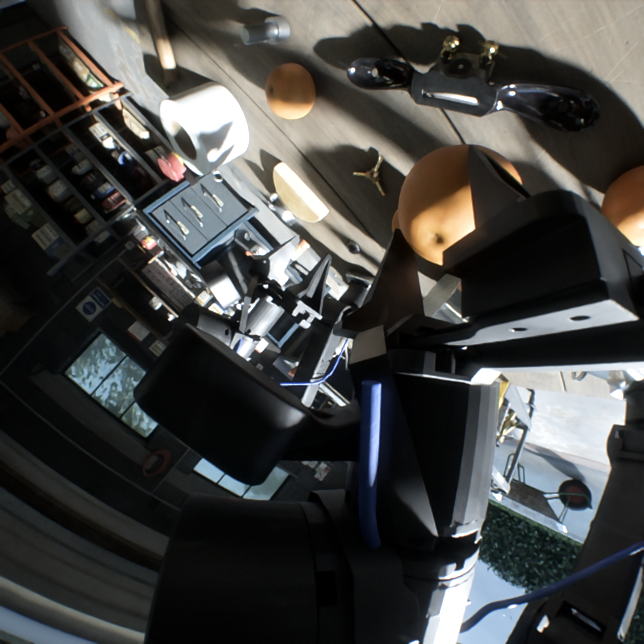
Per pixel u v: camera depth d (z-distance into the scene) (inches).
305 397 19.22
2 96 53.23
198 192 73.26
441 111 8.08
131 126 71.77
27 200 54.48
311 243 22.60
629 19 2.76
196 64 12.55
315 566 2.00
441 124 8.43
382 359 2.57
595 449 55.32
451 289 11.41
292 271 88.08
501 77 5.85
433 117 8.40
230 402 2.13
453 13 5.13
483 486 2.36
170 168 65.74
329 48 8.24
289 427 2.26
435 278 15.82
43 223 61.74
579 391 13.30
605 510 6.29
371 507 2.22
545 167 7.04
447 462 2.34
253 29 7.34
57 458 63.80
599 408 44.84
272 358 108.32
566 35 3.92
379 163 11.51
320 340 19.22
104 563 40.87
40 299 65.40
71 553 44.85
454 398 2.53
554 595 5.01
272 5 7.57
